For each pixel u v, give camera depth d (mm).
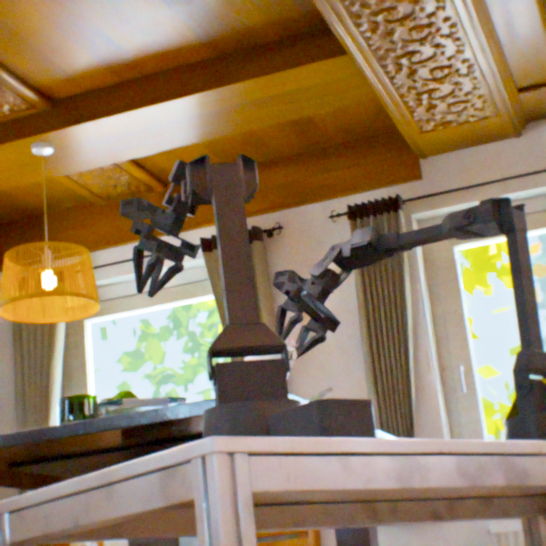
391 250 1970
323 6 3935
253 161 1536
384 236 1967
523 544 4728
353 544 2944
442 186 5367
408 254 5340
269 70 4484
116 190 5791
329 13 3993
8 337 6013
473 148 5360
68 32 4276
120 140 4941
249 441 1054
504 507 1915
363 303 5232
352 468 1128
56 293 4507
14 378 5935
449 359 5283
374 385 5130
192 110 4721
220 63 4573
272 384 1374
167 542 1825
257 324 1404
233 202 1481
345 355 5323
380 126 5438
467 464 1237
